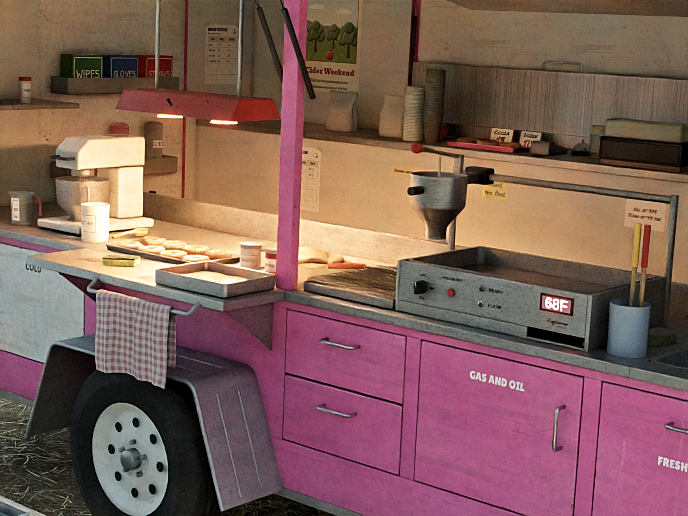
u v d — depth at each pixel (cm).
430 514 374.2
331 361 392.2
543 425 346.2
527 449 350.2
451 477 367.7
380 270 429.1
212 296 388.0
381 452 383.4
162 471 419.4
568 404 340.5
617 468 333.2
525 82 543.4
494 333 356.1
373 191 559.1
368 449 386.5
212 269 418.0
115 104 587.1
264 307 402.7
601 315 342.2
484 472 360.2
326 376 394.2
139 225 501.5
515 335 353.3
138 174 504.7
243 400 407.3
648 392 325.7
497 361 353.5
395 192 551.5
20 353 493.1
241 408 405.9
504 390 353.0
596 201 490.6
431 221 388.5
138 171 504.5
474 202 526.2
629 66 519.2
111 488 434.7
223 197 618.1
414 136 551.9
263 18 385.1
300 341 399.5
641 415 327.2
